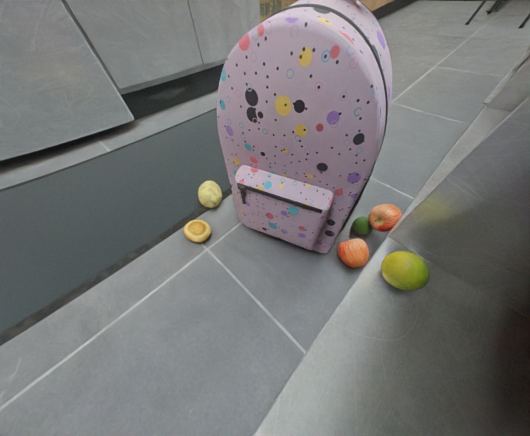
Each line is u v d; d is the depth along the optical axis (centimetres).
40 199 66.5
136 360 41.6
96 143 85.8
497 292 35.9
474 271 36.2
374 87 23.2
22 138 71.4
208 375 40.0
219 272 52.3
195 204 65.4
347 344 32.5
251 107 29.8
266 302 47.8
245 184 40.3
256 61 25.5
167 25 83.1
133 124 95.1
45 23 63.6
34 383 40.5
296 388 29.4
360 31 24.0
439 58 139.6
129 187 70.0
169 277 51.7
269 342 43.0
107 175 73.5
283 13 23.5
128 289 49.9
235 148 38.1
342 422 27.6
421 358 31.7
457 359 31.7
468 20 174.8
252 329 44.5
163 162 78.1
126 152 81.6
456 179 29.7
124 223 61.0
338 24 22.4
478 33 162.4
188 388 38.9
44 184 70.5
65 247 56.3
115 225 60.6
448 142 85.4
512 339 33.5
